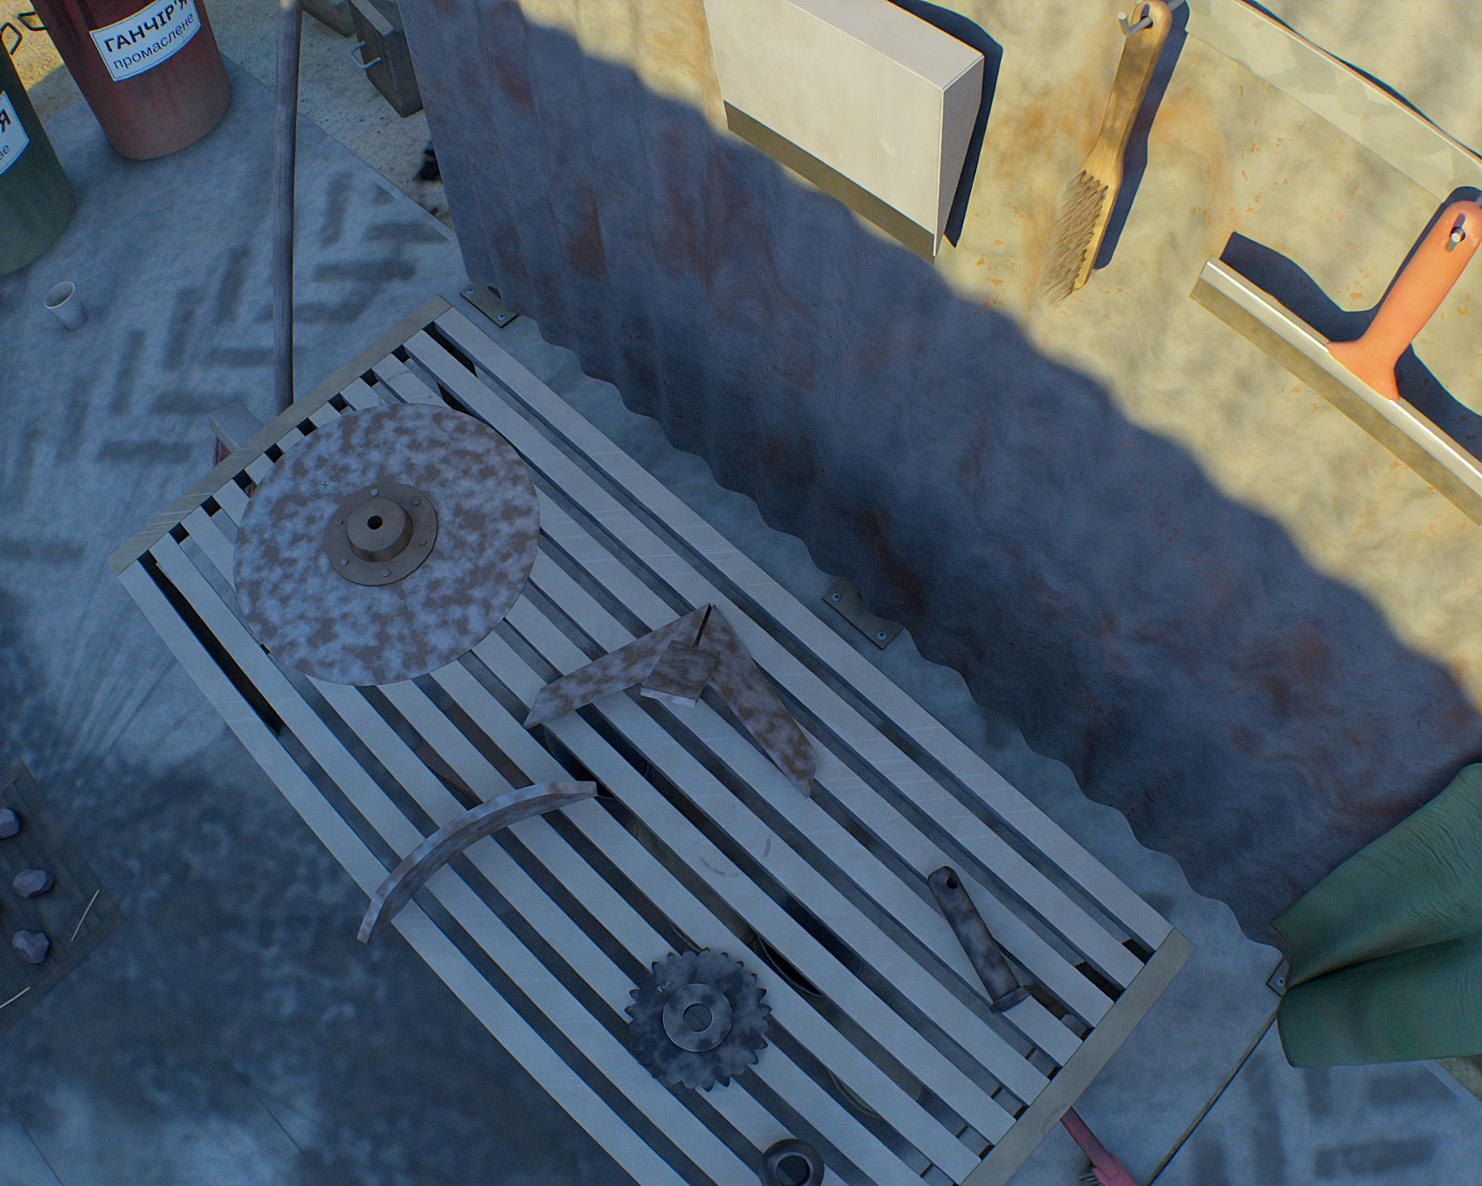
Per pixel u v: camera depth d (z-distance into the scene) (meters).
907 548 1.428
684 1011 0.948
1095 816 1.574
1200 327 0.815
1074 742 1.458
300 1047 1.420
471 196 1.688
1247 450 0.859
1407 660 0.869
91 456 1.835
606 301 1.598
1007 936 0.997
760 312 1.315
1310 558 0.882
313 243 2.045
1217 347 0.827
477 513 1.181
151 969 1.456
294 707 1.088
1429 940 1.029
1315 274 0.707
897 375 1.199
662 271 1.382
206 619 1.129
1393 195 0.606
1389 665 0.886
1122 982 0.976
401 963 1.476
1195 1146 1.365
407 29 1.408
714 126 1.090
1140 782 1.393
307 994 1.452
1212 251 0.751
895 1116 0.927
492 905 1.515
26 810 1.552
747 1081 1.415
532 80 1.294
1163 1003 1.454
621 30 1.107
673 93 1.114
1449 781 0.932
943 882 0.993
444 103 1.520
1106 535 1.103
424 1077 1.409
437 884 1.014
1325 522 0.846
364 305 1.973
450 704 1.643
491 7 1.230
